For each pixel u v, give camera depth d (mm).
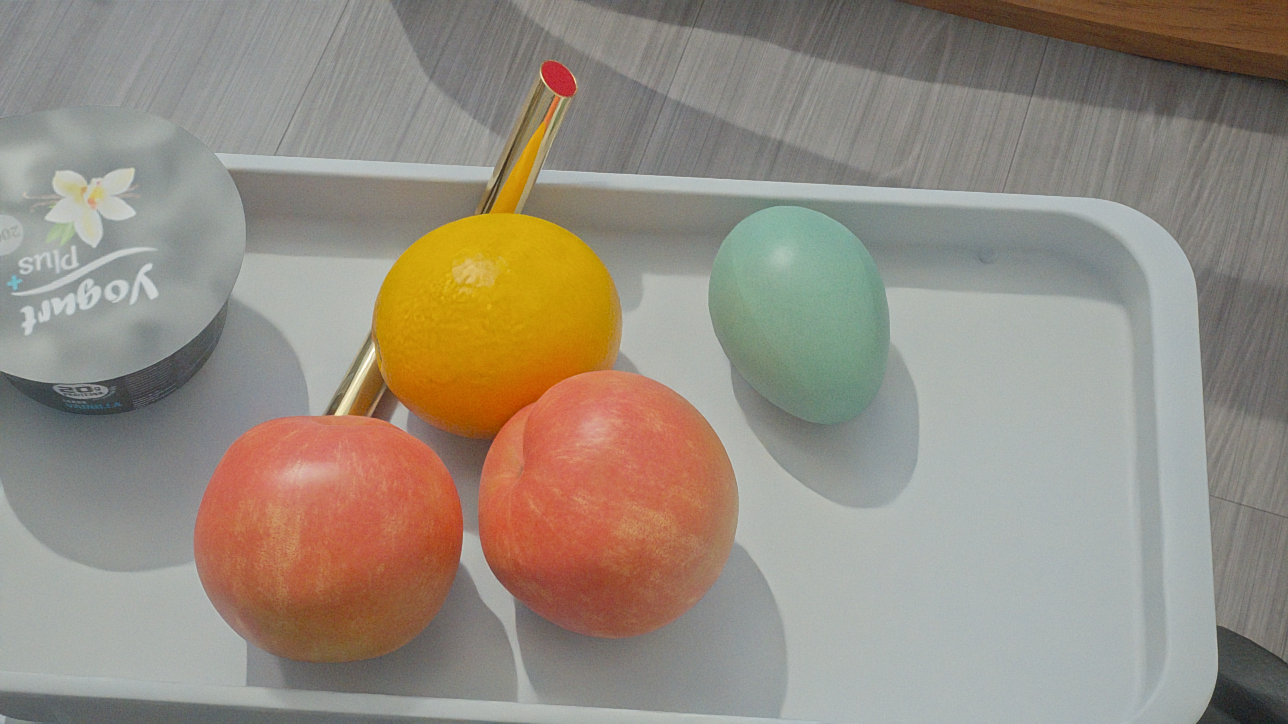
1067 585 722
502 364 694
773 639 715
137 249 715
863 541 730
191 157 733
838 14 1235
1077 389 755
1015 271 777
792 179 1185
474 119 1205
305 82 1217
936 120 1201
